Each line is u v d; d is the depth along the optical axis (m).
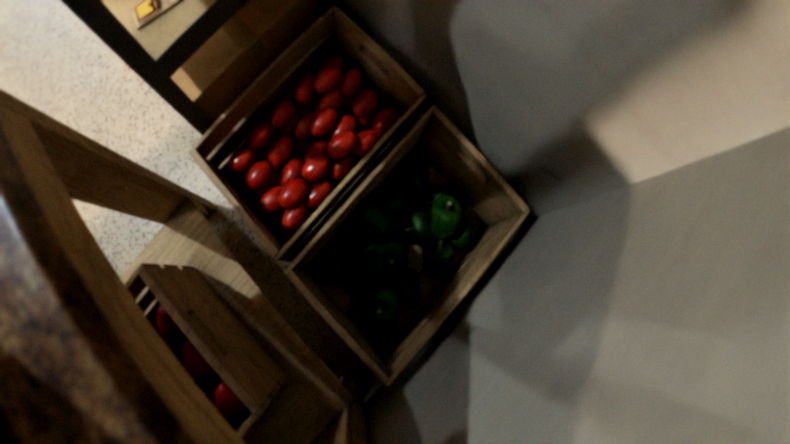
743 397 0.170
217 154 0.917
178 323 0.590
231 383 0.581
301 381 0.814
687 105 0.365
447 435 0.473
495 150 0.840
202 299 0.729
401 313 1.026
